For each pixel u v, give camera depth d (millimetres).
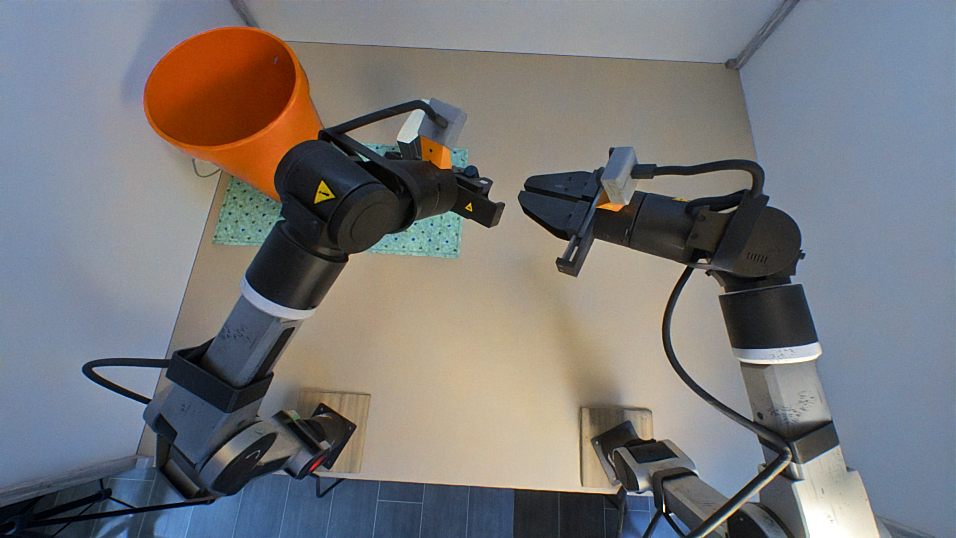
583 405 709
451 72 944
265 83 718
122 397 644
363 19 896
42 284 518
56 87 522
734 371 730
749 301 279
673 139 891
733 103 924
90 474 584
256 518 1424
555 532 1420
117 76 606
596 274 787
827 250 683
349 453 669
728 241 271
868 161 618
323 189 233
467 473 672
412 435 690
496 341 743
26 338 504
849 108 656
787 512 268
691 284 783
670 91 933
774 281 276
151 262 686
